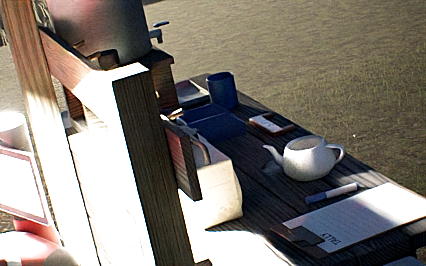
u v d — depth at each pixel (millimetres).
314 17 7540
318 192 2827
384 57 6422
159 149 2418
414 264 2446
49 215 2533
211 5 8457
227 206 2748
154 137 2409
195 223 2803
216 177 2722
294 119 5754
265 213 2774
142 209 2437
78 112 3808
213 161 2727
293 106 5919
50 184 3667
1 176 2633
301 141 2969
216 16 8111
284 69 6596
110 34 3511
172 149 2407
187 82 3889
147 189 2429
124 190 3106
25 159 2513
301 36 7174
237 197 2751
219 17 8066
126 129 2385
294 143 2962
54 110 3616
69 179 3682
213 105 3402
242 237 2673
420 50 6393
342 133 5434
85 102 3175
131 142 2395
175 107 3613
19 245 2516
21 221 2619
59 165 3661
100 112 3017
